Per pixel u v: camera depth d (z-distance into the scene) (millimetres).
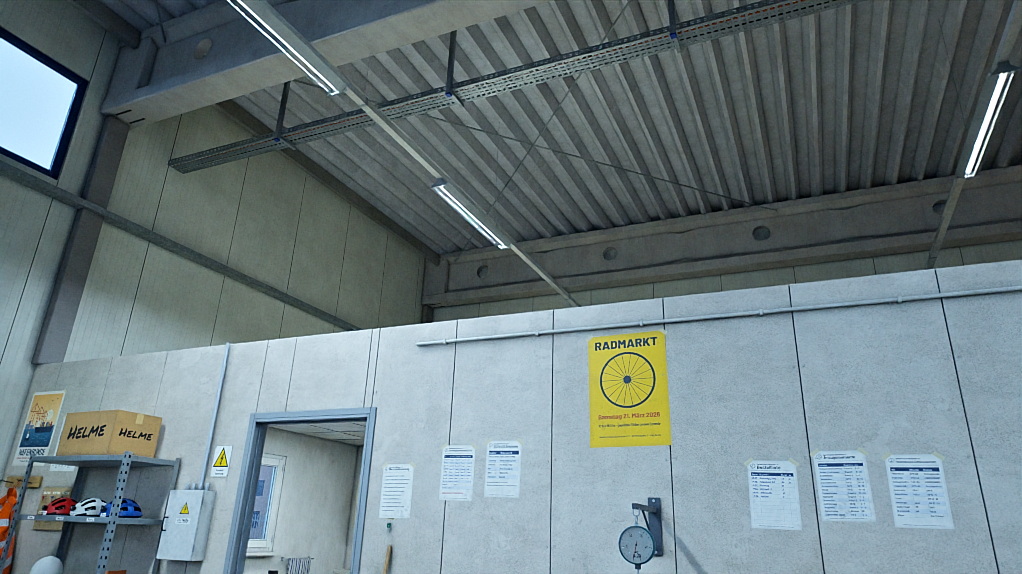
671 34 4873
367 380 4161
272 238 8428
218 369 4738
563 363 3649
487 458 3642
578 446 3454
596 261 10536
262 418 4402
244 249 7975
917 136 8121
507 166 9128
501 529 3473
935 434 2827
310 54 4670
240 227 7958
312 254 9093
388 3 5374
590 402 3507
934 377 2900
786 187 9385
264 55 5645
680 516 3134
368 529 3798
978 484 2708
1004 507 2648
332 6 5675
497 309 11193
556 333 3729
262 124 8080
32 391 5557
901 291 3072
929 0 6052
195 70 6012
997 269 2941
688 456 3211
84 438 4491
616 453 3360
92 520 4148
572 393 3567
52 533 4868
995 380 2805
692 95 7320
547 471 3478
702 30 4930
